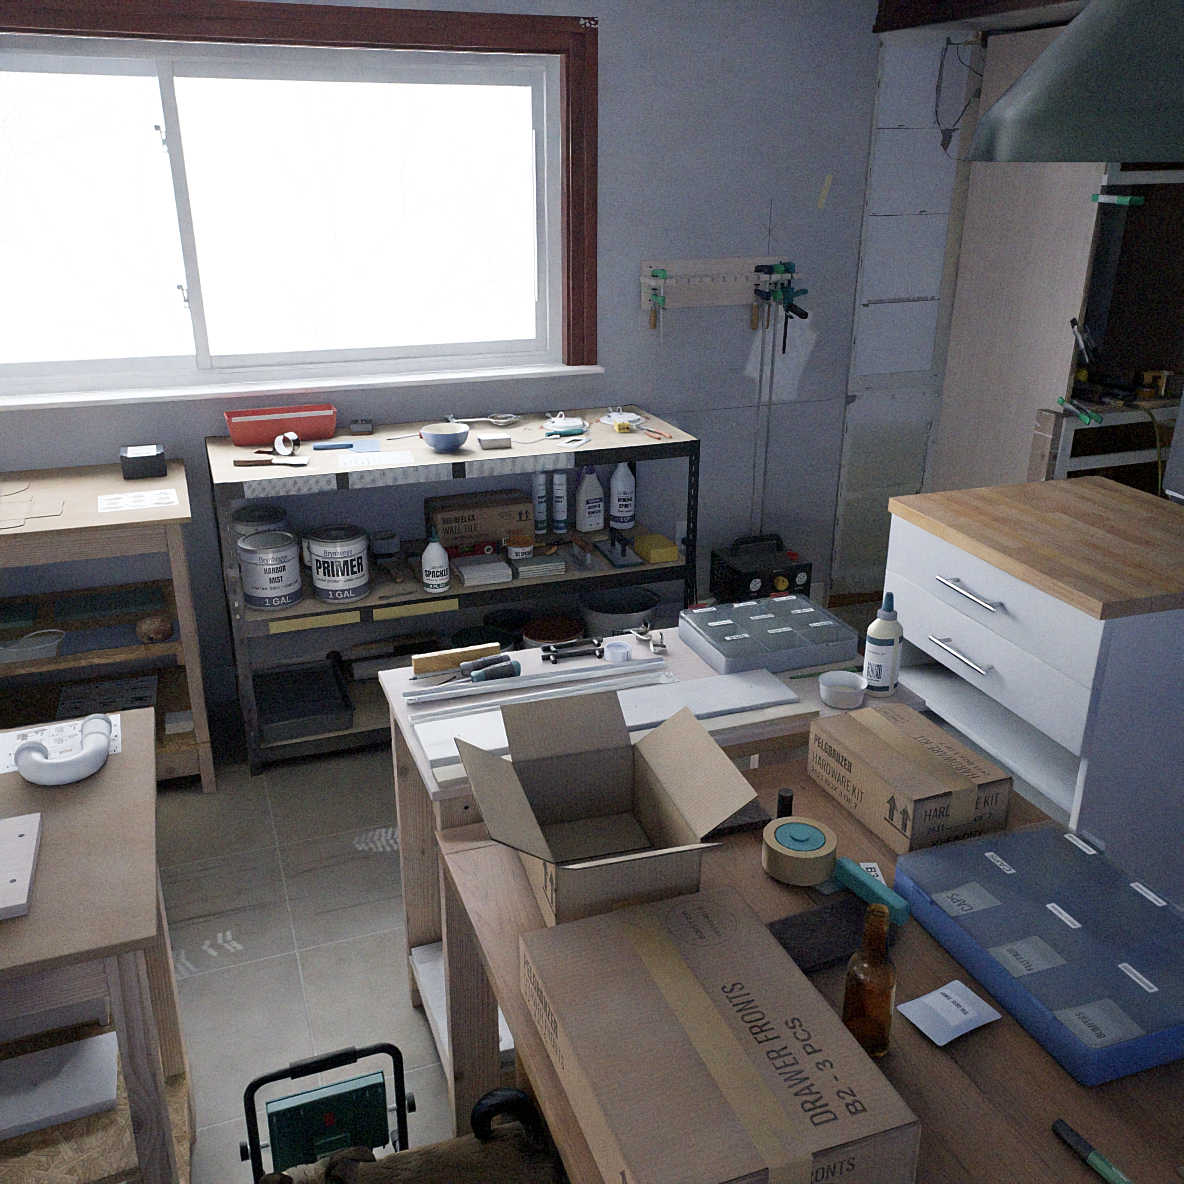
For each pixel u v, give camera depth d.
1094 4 0.787
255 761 3.386
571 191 3.669
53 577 3.544
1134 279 4.439
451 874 1.682
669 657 2.298
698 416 4.123
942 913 1.516
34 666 3.020
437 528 3.703
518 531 3.811
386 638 4.002
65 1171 1.546
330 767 3.448
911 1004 1.408
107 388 3.459
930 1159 1.216
